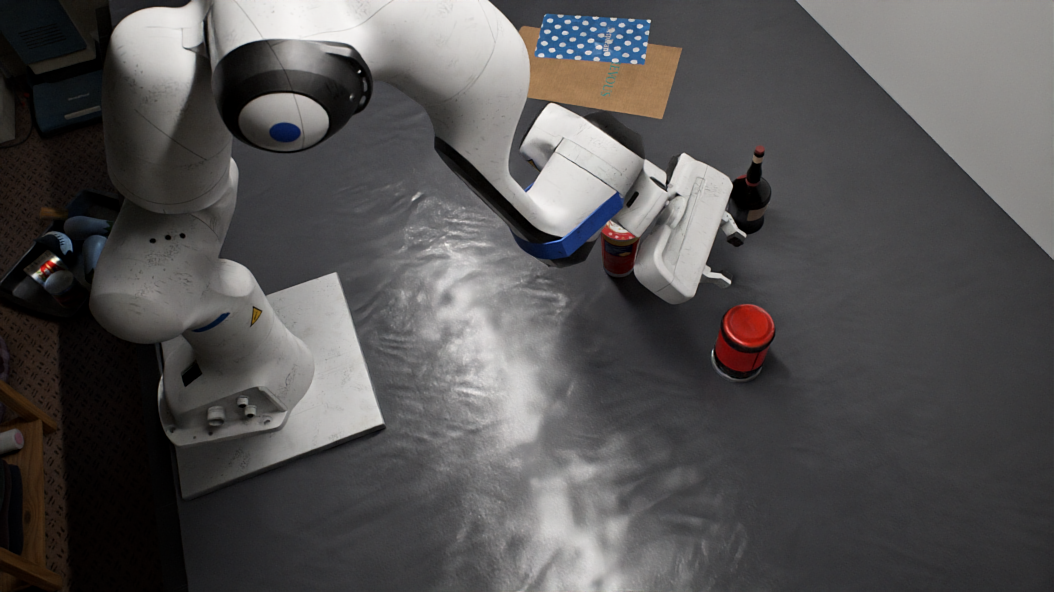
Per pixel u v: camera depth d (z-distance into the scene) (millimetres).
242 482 1078
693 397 1100
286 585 996
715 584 960
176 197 739
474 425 1100
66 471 2045
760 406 1085
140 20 638
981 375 1088
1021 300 1149
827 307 1165
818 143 1347
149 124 658
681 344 1148
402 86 682
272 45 582
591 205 871
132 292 783
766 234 1248
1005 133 1188
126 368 2208
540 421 1096
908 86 1347
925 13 1258
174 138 673
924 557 960
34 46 2612
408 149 1411
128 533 1940
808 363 1116
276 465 1079
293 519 1043
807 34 1504
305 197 1364
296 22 598
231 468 1075
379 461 1080
